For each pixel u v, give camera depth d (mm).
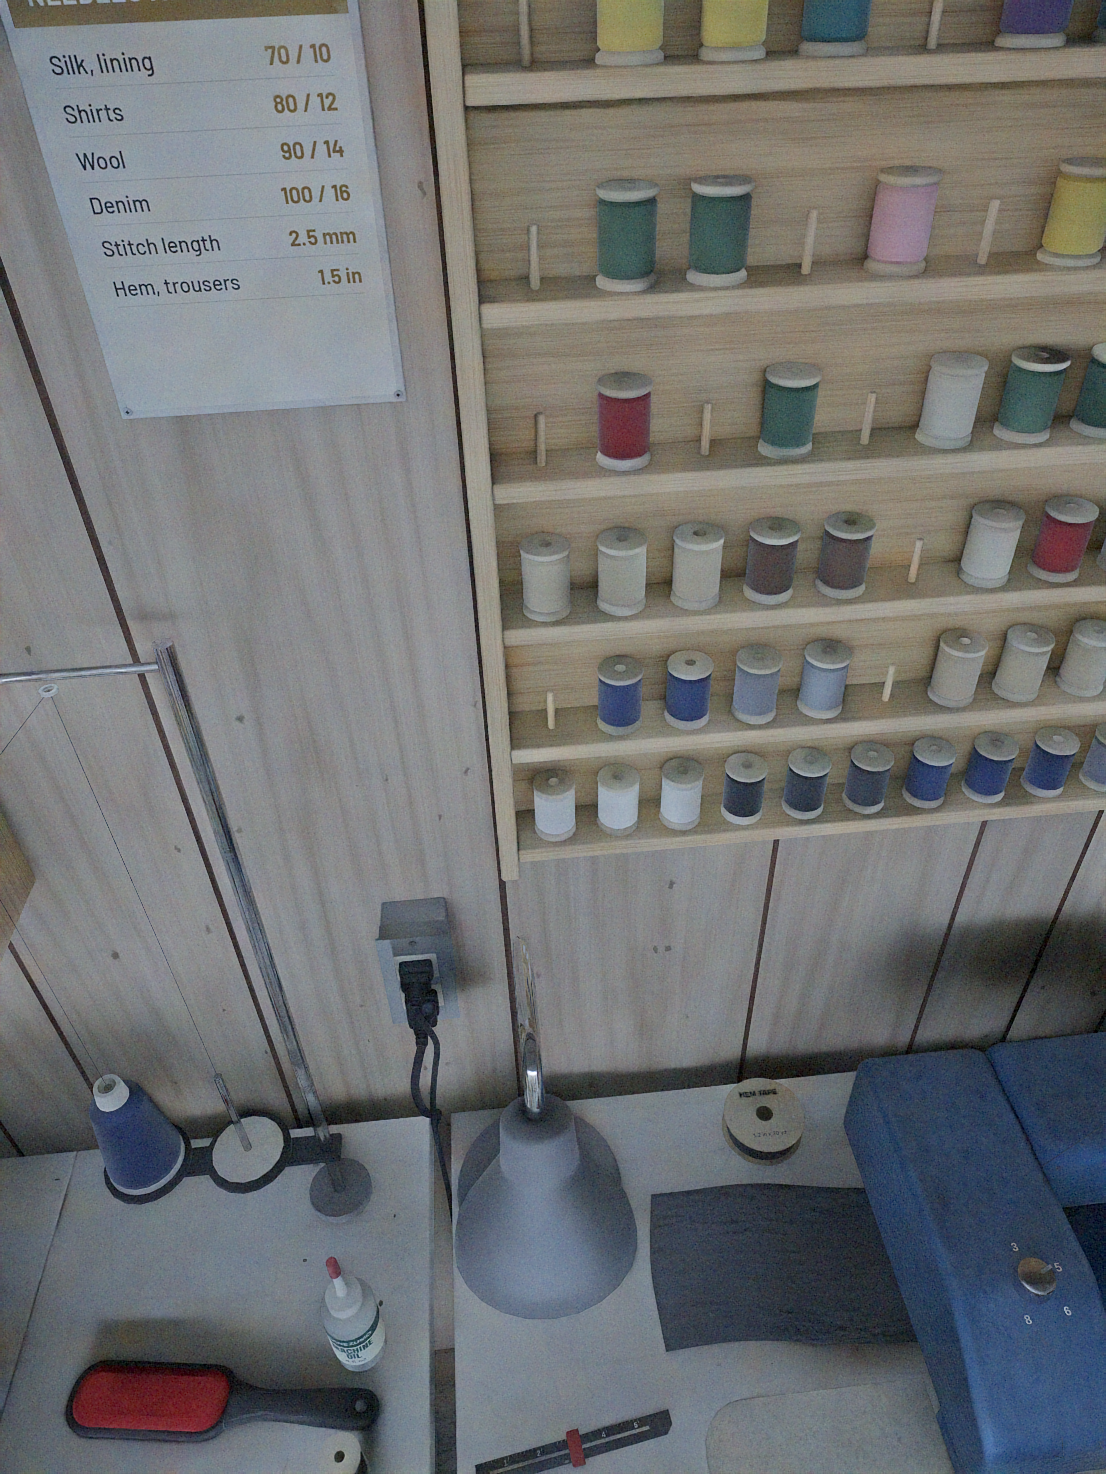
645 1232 881
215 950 851
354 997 907
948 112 500
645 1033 985
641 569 609
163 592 637
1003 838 857
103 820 750
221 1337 824
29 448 572
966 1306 612
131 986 869
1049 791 758
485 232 514
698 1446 755
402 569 643
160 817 753
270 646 669
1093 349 565
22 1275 867
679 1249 867
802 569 657
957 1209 654
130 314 530
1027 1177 669
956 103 497
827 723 685
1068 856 880
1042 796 760
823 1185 909
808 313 555
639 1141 947
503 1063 994
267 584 640
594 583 649
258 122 482
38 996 868
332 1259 722
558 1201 588
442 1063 984
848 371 577
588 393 571
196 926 830
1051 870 889
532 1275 579
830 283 504
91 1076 944
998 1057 743
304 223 511
